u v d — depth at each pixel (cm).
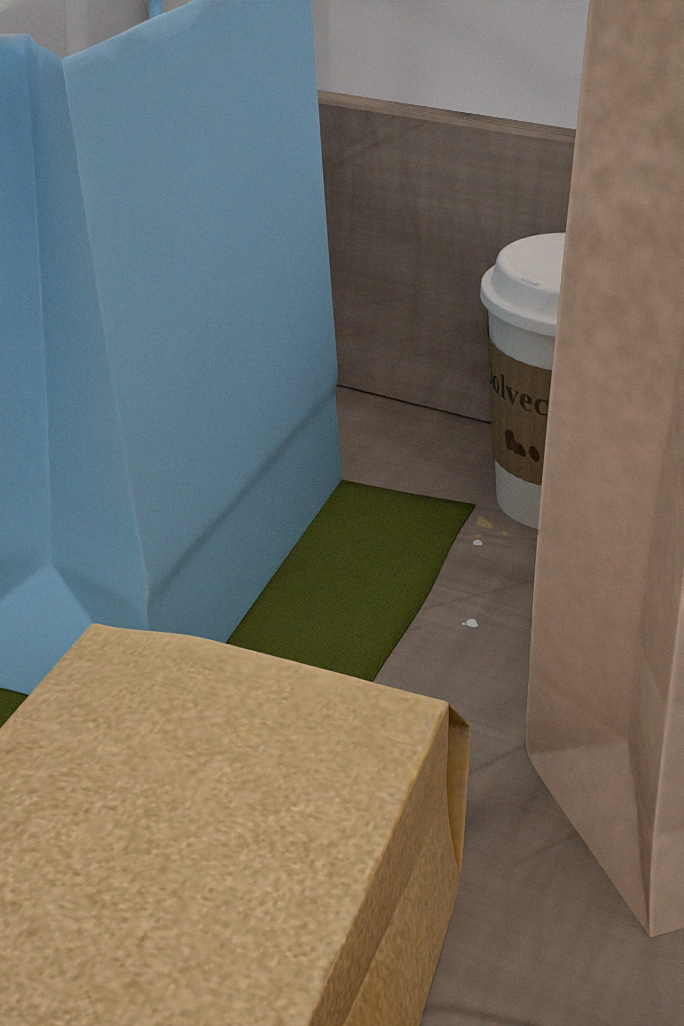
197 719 40.2
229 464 54.6
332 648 56.7
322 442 65.1
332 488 67.3
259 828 36.6
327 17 109.3
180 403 49.8
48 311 47.9
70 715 40.3
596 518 43.6
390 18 107.0
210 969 32.5
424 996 41.1
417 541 63.8
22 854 35.2
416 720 40.8
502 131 66.2
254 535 58.5
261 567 59.7
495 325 61.3
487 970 42.9
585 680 46.8
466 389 73.8
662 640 40.1
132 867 35.1
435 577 61.3
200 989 32.0
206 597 54.5
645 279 39.1
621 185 38.7
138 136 44.7
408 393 75.7
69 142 41.5
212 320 51.6
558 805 49.3
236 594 57.3
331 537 64.0
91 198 42.4
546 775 50.1
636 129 37.7
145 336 46.8
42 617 52.9
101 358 45.0
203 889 34.6
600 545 43.8
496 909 45.1
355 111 69.4
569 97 103.1
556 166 65.7
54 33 52.9
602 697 46.4
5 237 46.9
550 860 47.0
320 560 62.4
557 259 62.0
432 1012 41.6
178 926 33.5
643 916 44.5
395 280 72.8
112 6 56.9
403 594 60.1
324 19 109.5
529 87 104.4
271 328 57.2
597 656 45.8
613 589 44.1
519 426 62.4
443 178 68.8
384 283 73.2
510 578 61.6
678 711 39.7
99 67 41.9
